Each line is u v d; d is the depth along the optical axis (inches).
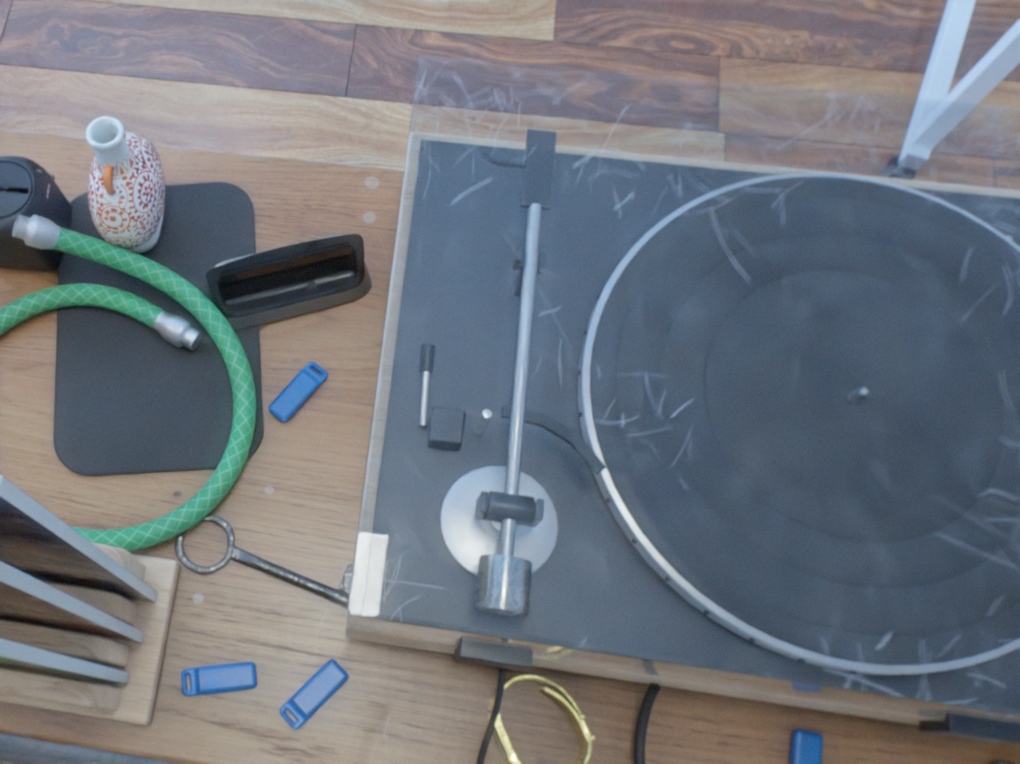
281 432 27.25
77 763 49.75
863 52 64.64
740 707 24.20
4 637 22.54
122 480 27.07
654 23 66.37
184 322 27.48
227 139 65.38
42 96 67.40
